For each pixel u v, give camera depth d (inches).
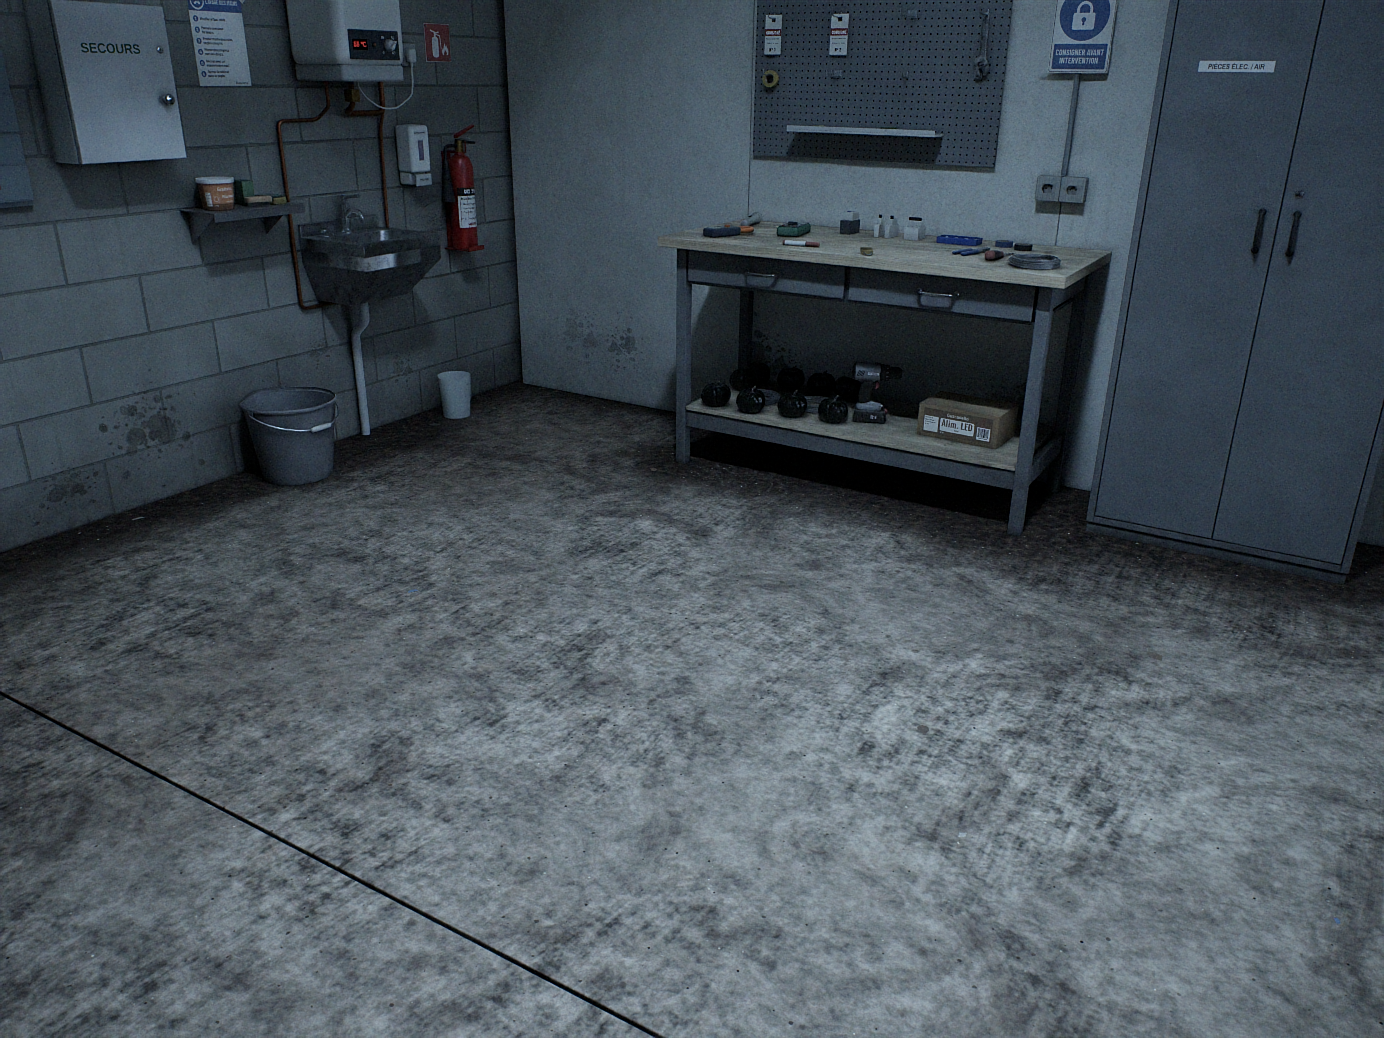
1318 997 73.53
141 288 146.57
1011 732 102.86
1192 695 109.46
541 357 211.42
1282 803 93.26
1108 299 153.26
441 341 197.17
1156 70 141.15
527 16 188.39
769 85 167.23
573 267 200.45
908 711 106.05
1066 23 143.91
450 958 75.81
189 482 158.98
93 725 102.05
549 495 158.96
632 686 109.73
